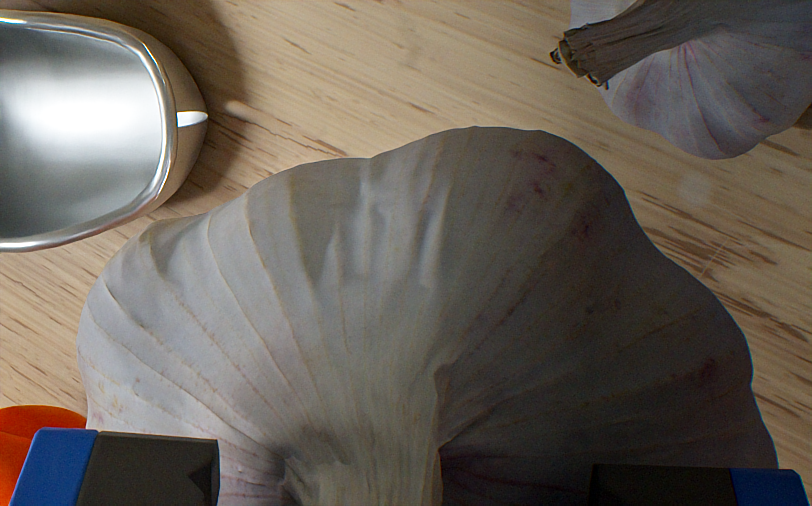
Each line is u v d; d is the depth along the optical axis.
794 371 0.398
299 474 0.143
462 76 0.450
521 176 0.151
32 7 0.560
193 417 0.156
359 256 0.151
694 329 0.150
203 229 0.167
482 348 0.143
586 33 0.344
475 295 0.145
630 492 0.135
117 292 0.167
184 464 0.141
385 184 0.156
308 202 0.158
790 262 0.395
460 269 0.146
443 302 0.145
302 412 0.145
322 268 0.151
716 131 0.369
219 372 0.154
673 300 0.151
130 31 0.504
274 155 0.498
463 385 0.143
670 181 0.413
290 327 0.150
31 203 0.559
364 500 0.137
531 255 0.146
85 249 0.558
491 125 0.446
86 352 0.169
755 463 0.153
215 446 0.145
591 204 0.151
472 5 0.445
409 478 0.135
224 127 0.509
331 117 0.481
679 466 0.137
